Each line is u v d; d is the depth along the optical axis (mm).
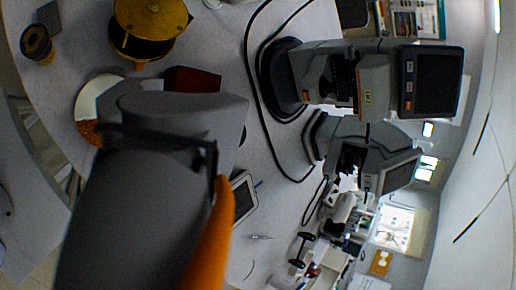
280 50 418
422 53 236
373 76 265
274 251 602
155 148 77
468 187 2522
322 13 594
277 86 431
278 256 635
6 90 94
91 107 171
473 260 1344
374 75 263
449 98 255
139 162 60
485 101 2043
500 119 1460
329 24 649
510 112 1137
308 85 349
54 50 114
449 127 3435
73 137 162
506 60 1057
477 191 2043
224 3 298
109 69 186
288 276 766
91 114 173
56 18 97
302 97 373
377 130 489
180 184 65
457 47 197
